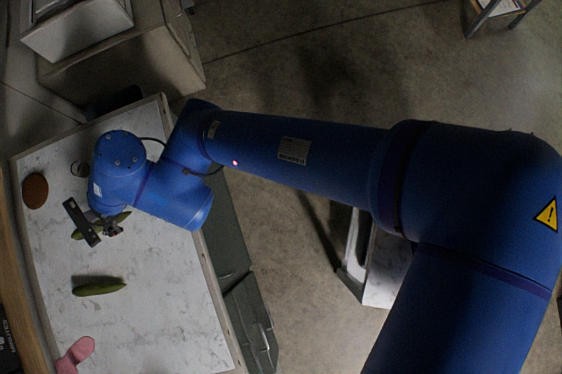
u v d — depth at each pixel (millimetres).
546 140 1767
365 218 1569
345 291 1744
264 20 1959
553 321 1630
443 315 234
